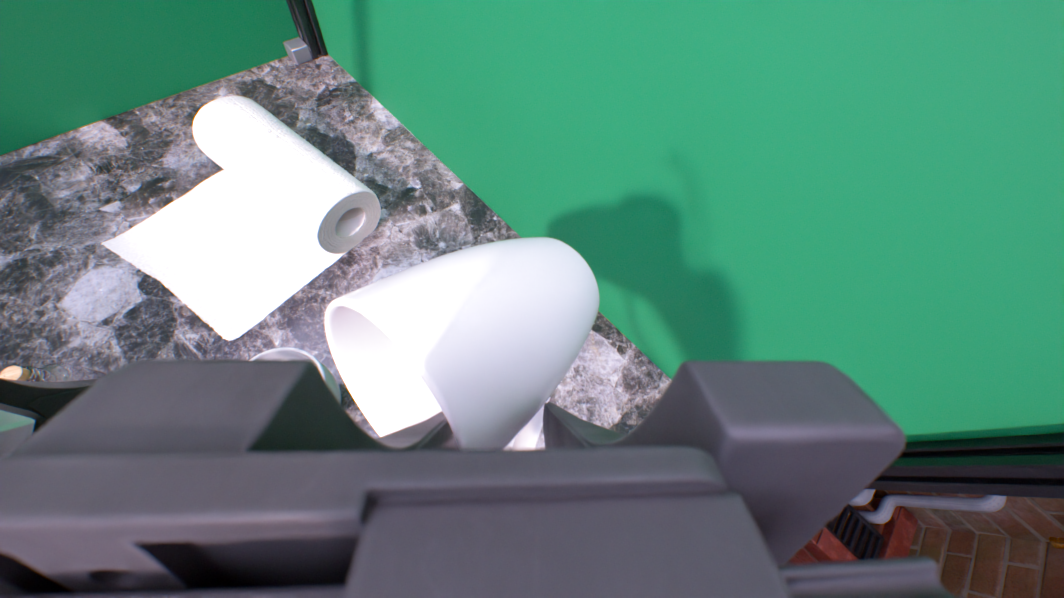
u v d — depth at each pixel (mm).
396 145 623
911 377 295
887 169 227
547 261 159
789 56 227
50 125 502
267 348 455
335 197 448
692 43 260
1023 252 207
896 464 323
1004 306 228
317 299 492
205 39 558
